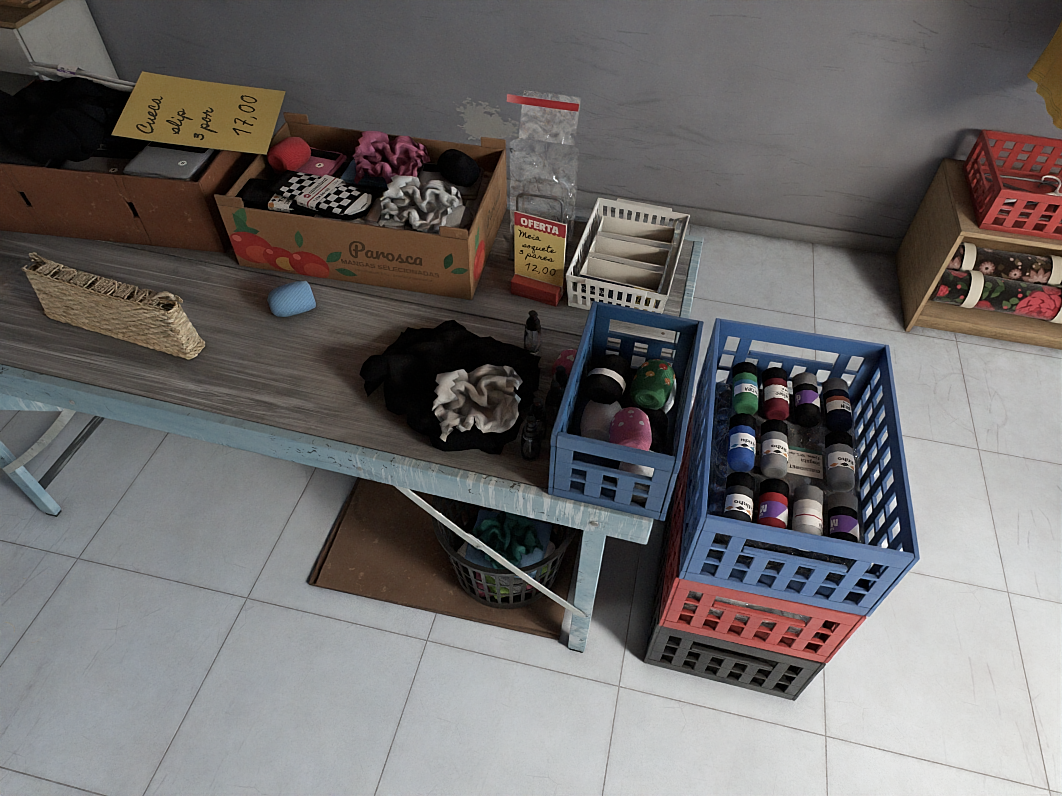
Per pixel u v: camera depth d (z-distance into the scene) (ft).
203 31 8.614
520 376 4.215
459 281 4.726
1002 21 6.733
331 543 6.024
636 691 5.331
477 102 8.496
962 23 6.815
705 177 8.554
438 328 4.534
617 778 4.953
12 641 5.464
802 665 4.859
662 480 3.511
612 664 5.455
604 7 7.410
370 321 4.684
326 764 4.966
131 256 5.044
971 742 5.162
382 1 7.873
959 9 6.738
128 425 6.800
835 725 5.212
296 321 4.668
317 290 4.864
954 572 6.021
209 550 5.986
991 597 5.884
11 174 4.793
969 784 4.986
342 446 4.030
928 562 6.074
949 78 7.186
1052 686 5.433
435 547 5.996
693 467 4.637
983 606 5.832
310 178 4.849
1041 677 5.474
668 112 8.072
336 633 5.559
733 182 8.521
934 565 6.058
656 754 5.057
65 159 5.153
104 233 5.085
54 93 5.026
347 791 4.863
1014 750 5.135
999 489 6.569
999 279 7.568
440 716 5.185
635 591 5.840
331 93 8.840
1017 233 6.864
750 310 8.038
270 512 6.232
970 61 7.035
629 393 4.294
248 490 6.370
